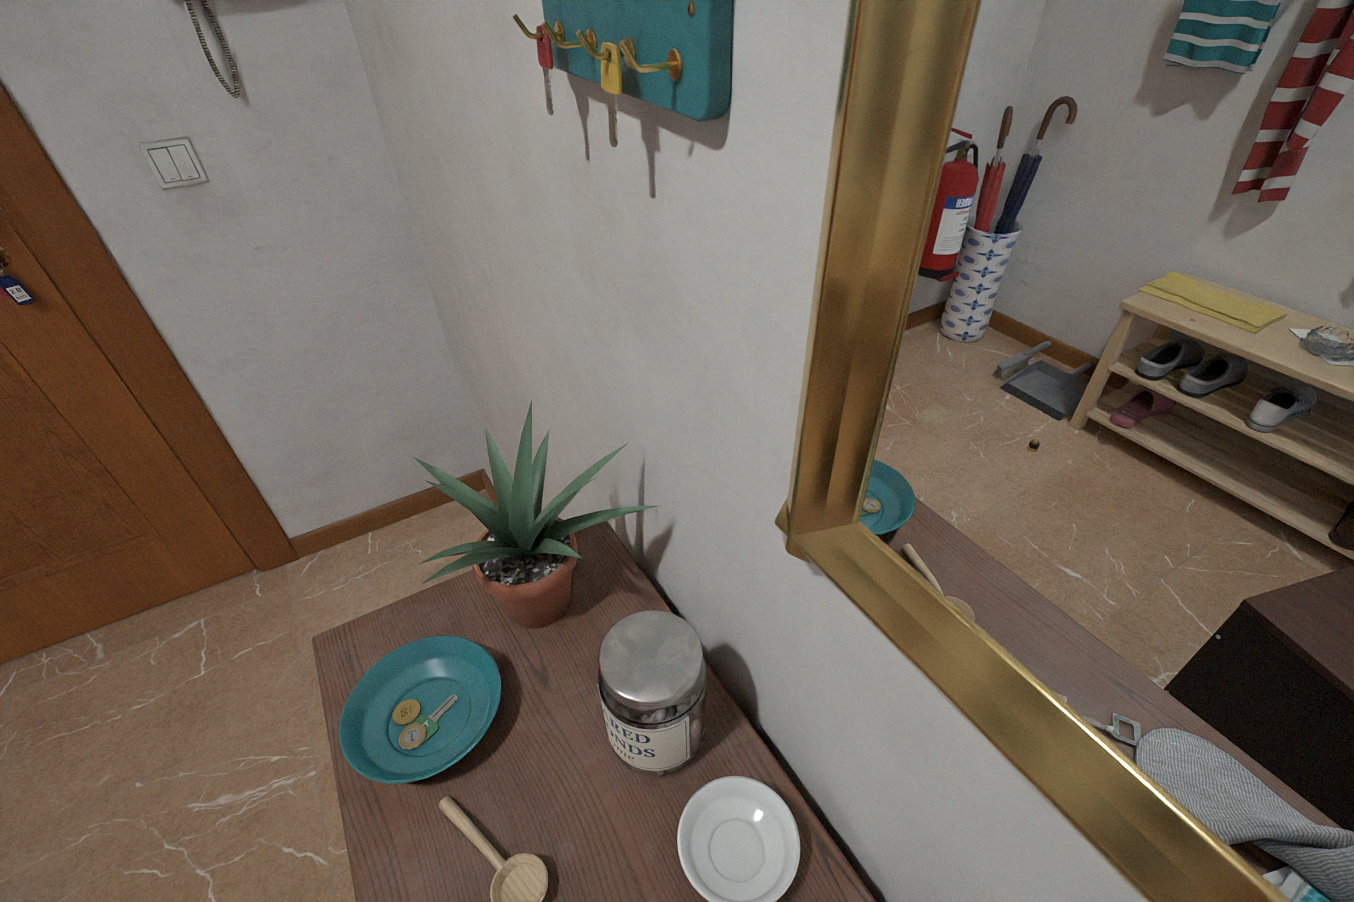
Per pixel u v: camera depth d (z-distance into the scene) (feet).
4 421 4.206
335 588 5.557
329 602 5.443
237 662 5.019
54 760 4.458
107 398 4.410
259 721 4.639
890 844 1.464
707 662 2.190
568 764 1.759
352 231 4.609
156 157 3.816
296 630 5.234
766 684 1.785
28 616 4.943
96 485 4.701
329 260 4.637
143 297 4.193
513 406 3.714
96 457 4.571
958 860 1.234
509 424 4.066
